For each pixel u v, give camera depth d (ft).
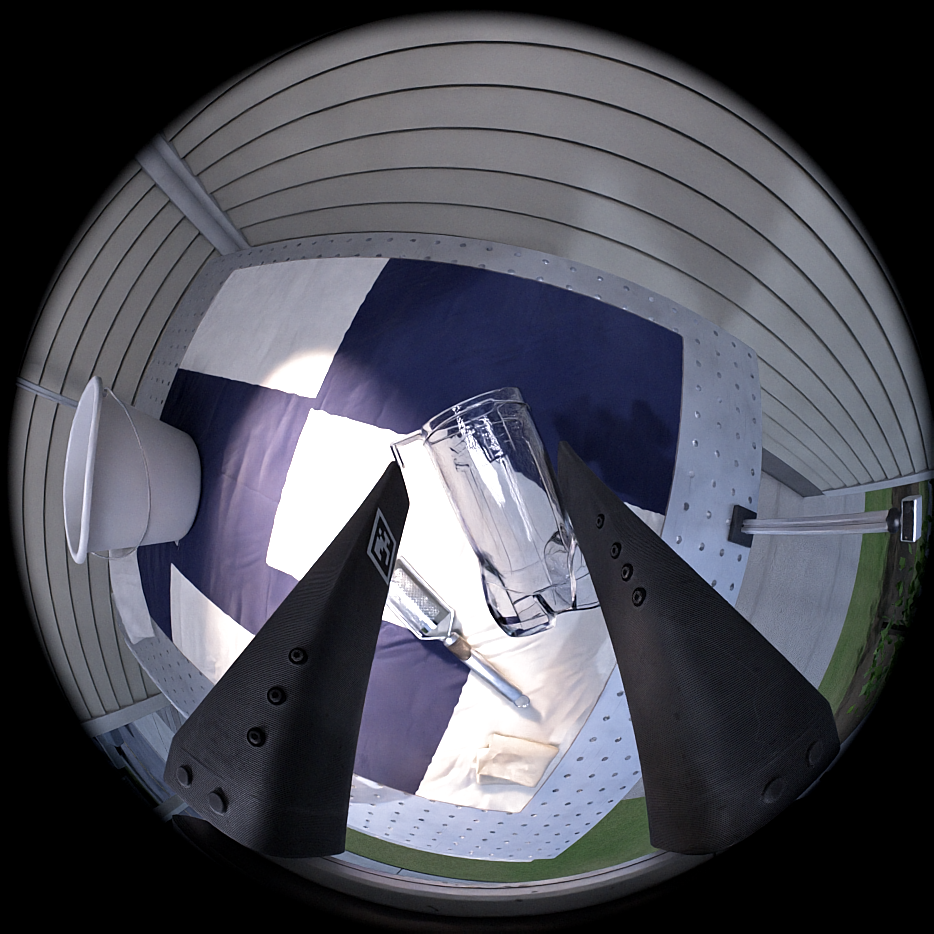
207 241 1.698
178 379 1.501
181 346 1.557
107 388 0.573
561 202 1.381
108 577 1.403
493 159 1.151
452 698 1.157
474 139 1.013
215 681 1.189
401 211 1.787
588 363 1.329
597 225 1.458
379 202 1.672
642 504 1.232
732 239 0.956
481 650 1.186
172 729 3.212
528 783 0.968
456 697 1.157
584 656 1.155
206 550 1.308
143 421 0.898
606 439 1.279
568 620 1.185
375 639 0.228
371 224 1.957
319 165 1.218
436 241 1.496
